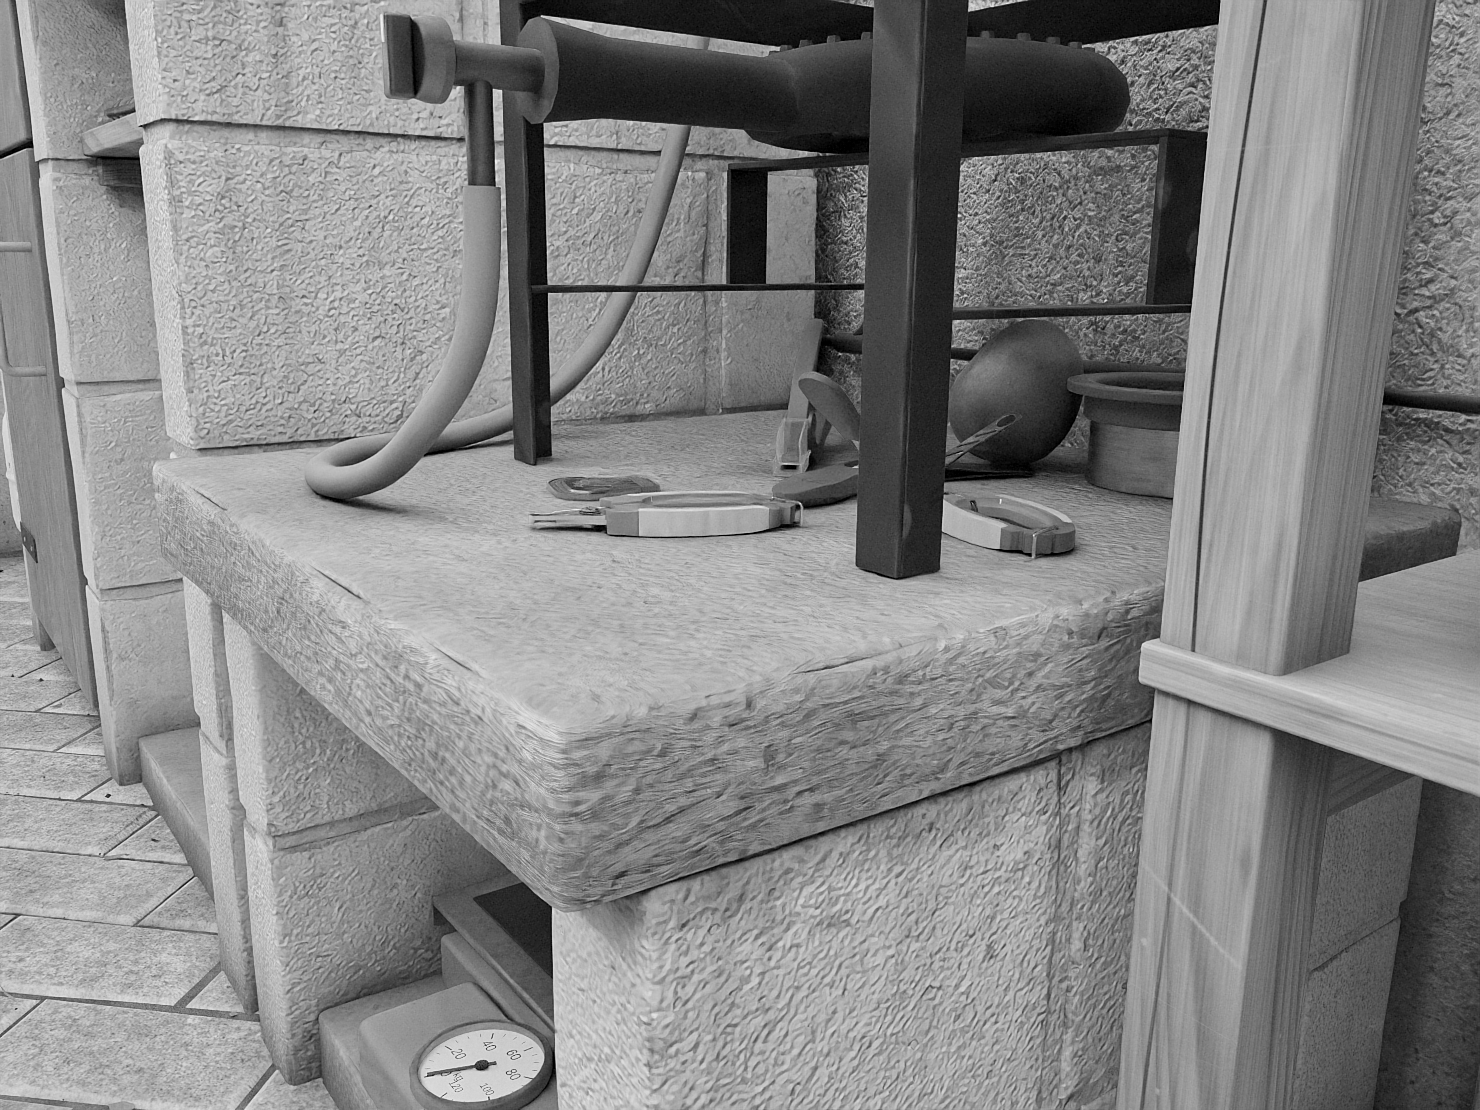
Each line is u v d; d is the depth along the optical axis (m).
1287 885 0.411
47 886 1.039
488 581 0.483
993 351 0.732
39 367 1.228
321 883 0.778
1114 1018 0.539
